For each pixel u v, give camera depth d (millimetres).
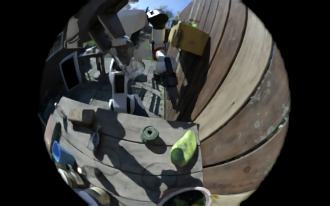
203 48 363
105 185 110
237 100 181
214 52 292
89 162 142
